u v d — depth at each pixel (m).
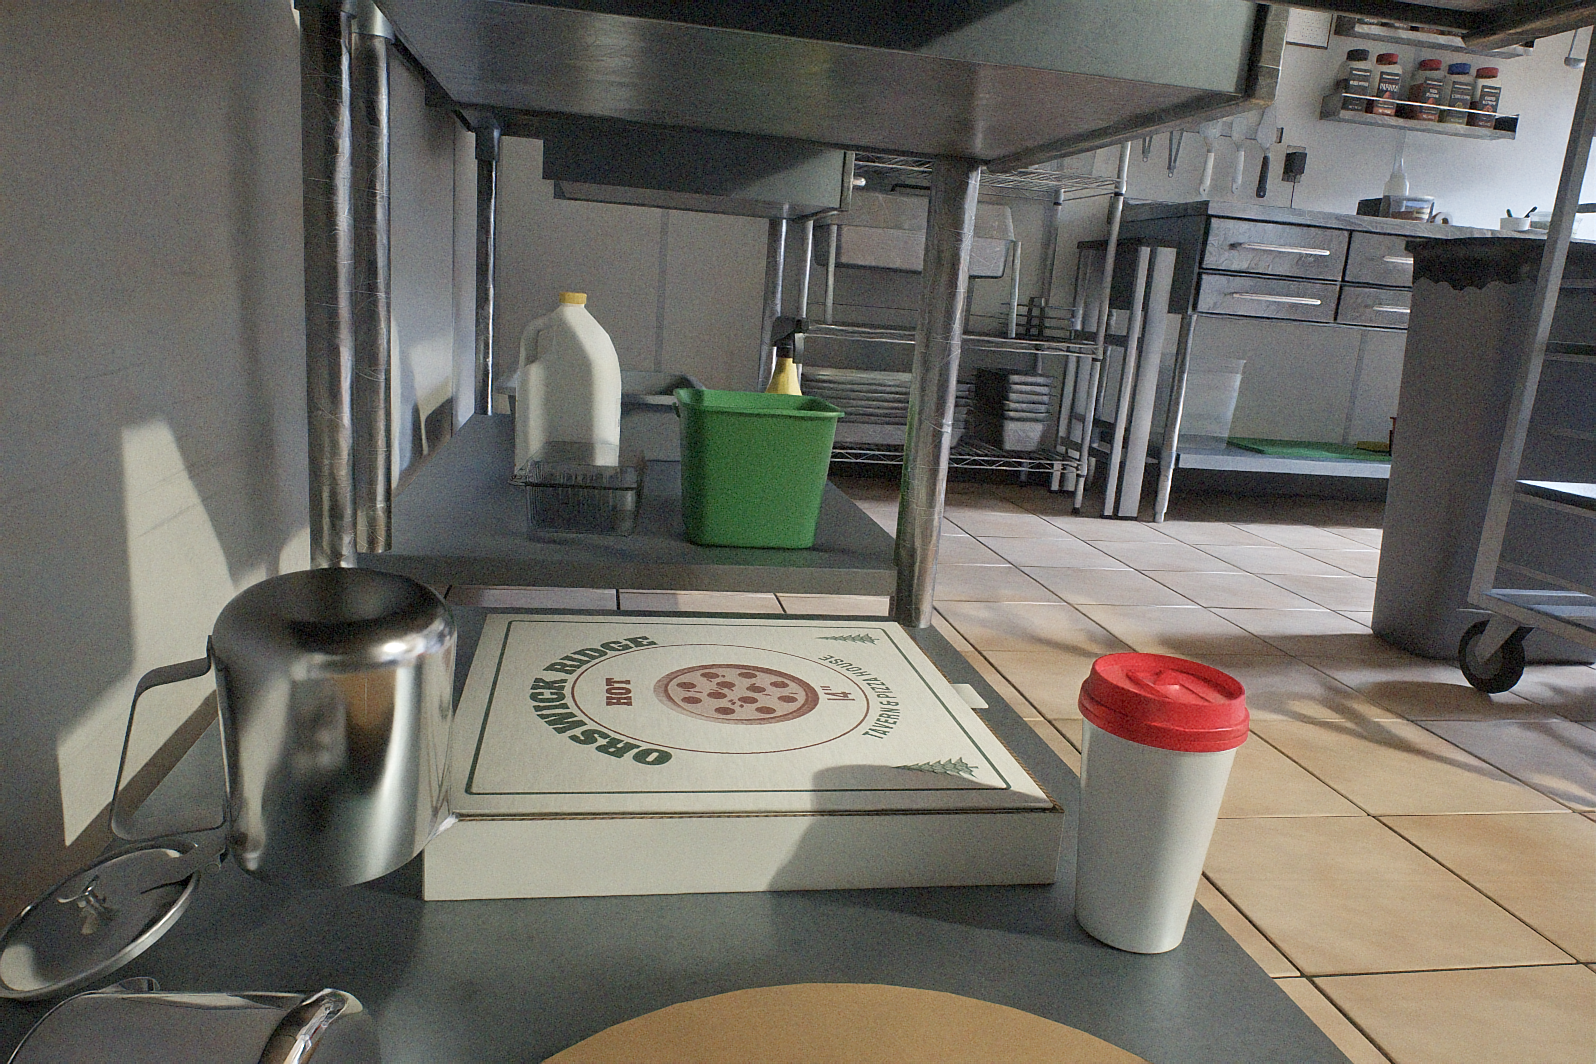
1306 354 3.784
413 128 1.803
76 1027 0.382
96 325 0.685
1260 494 3.867
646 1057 0.436
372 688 0.490
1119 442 3.161
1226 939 0.622
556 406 1.628
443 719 0.537
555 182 2.367
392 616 0.506
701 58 0.695
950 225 1.076
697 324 3.385
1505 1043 0.937
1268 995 0.573
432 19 0.645
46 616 0.635
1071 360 3.490
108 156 0.693
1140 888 0.588
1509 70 3.680
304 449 1.192
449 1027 0.499
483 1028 0.500
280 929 0.561
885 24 0.603
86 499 0.680
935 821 0.642
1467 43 0.485
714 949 0.574
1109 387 3.680
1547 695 1.894
